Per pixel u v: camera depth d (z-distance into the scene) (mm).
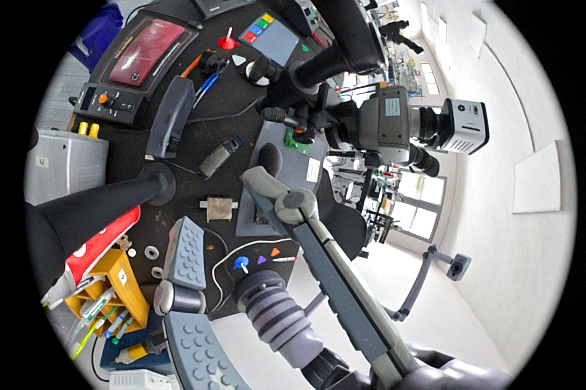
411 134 109
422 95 1616
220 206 192
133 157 68
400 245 2290
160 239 128
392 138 119
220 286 244
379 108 124
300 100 121
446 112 54
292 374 161
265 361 197
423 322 313
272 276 334
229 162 206
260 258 323
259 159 218
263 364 182
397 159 154
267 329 178
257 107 159
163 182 114
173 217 147
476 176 617
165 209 133
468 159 808
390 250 1911
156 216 120
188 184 159
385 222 1059
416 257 1670
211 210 181
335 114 143
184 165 145
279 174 295
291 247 410
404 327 334
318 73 74
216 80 121
